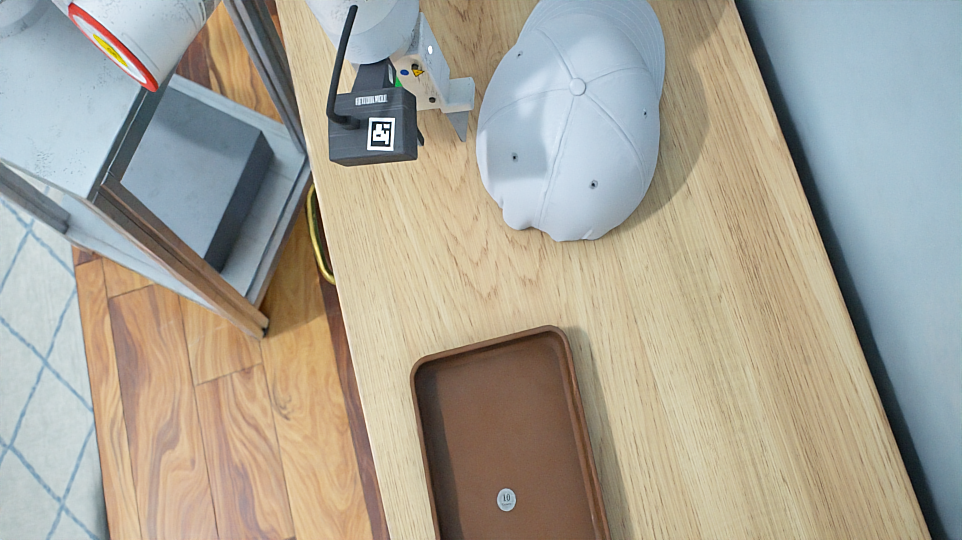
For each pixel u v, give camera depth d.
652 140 0.782
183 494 1.610
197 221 1.479
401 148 0.618
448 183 0.842
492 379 0.789
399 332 0.805
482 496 0.763
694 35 0.878
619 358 0.796
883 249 0.773
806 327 0.800
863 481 0.765
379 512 1.596
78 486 1.613
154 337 1.686
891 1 0.674
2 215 1.751
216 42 1.846
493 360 0.793
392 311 0.811
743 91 0.861
